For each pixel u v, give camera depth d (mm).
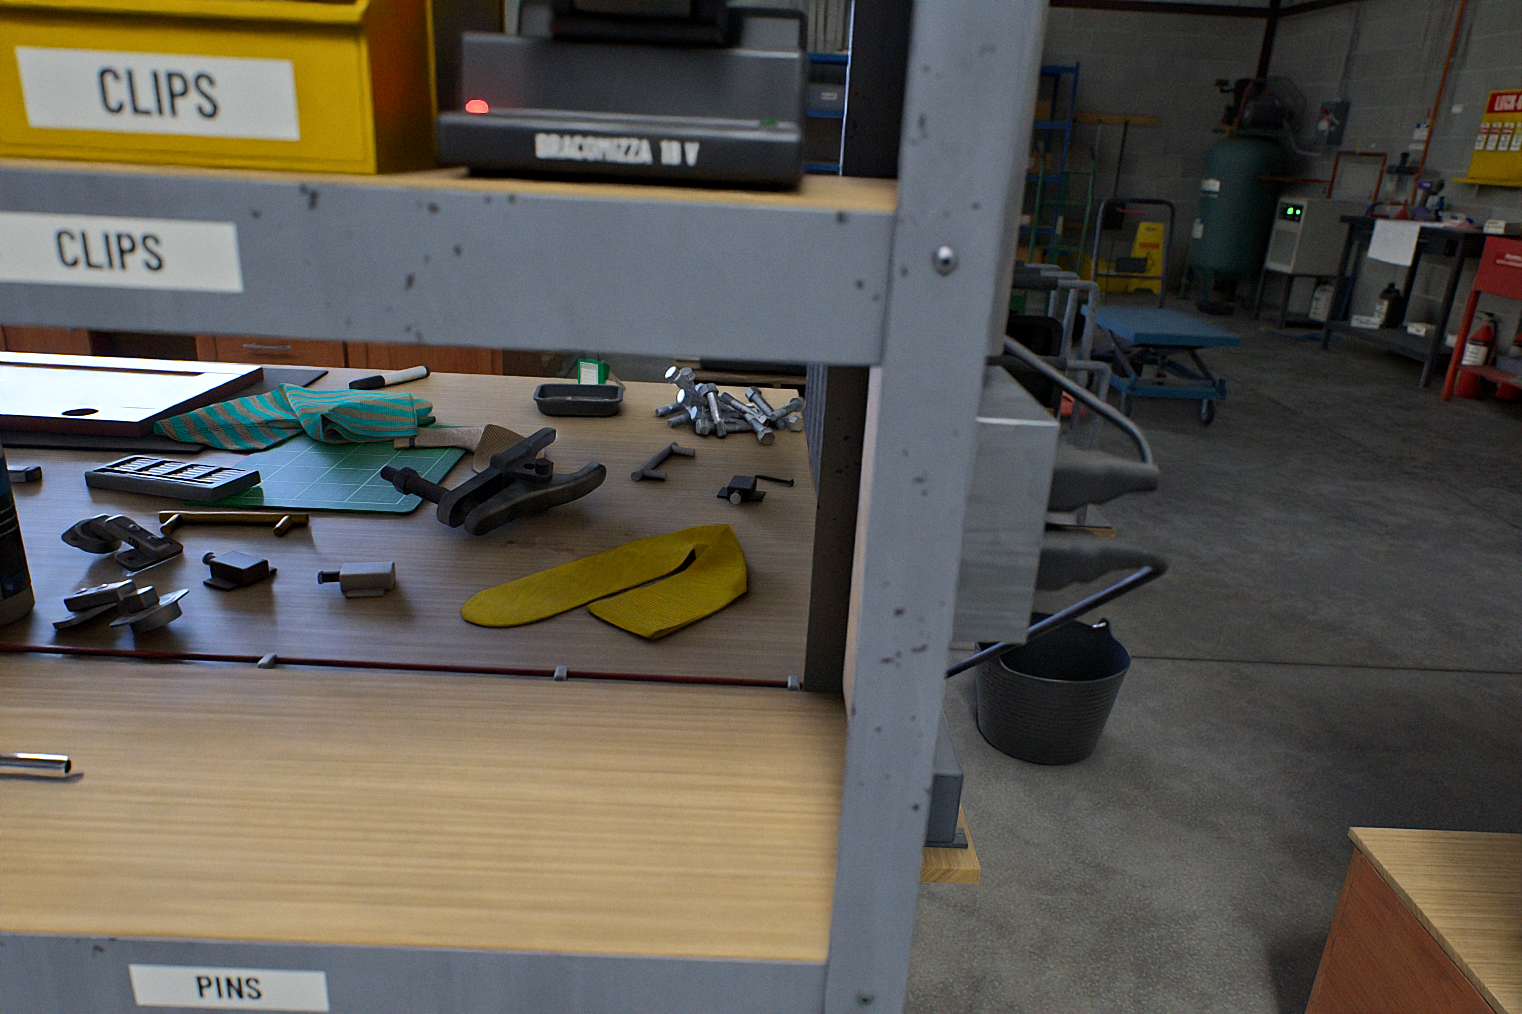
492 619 788
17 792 537
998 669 2155
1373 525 3770
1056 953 1695
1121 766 2218
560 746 601
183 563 861
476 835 523
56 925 453
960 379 363
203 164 350
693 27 374
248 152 348
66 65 340
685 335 360
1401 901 1282
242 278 353
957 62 328
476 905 477
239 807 535
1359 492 4137
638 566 893
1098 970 1664
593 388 1411
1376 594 3169
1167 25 9233
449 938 457
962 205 343
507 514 962
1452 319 6768
